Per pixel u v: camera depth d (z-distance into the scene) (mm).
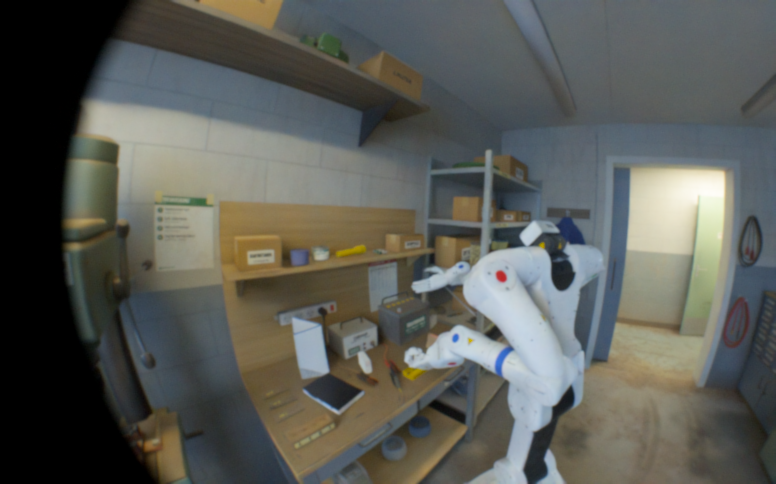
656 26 802
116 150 256
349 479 726
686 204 2836
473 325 1542
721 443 918
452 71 1491
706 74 1012
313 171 973
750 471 611
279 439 448
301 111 879
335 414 616
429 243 1682
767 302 1259
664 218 3009
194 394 482
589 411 1586
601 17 849
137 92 323
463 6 892
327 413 578
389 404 719
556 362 435
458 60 1356
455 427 1294
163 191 457
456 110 1902
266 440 685
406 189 1508
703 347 1721
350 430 565
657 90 1355
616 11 788
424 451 1074
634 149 2005
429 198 1651
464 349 624
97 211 214
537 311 478
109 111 259
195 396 483
